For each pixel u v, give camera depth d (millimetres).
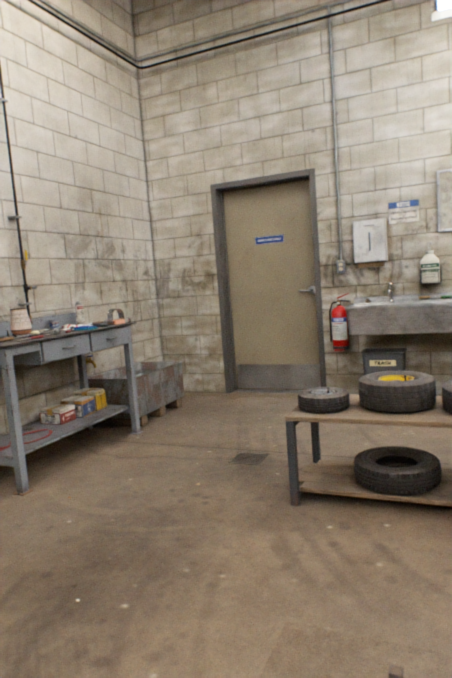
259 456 3340
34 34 3963
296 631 1668
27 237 3858
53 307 4088
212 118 4999
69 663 1600
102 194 4689
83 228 4440
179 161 5200
